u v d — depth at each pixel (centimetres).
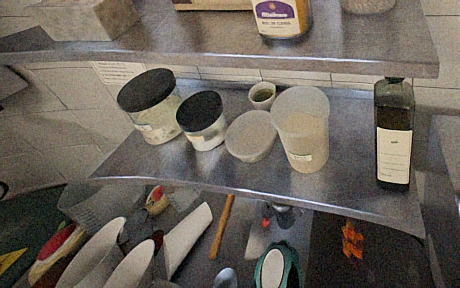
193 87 83.5
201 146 62.5
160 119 67.5
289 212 88.2
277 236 90.0
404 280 73.6
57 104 105.4
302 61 35.4
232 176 57.6
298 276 82.3
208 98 65.3
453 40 59.5
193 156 62.9
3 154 121.8
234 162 60.3
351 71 34.4
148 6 55.8
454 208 45.7
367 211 49.1
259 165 59.0
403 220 47.7
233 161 60.6
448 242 53.7
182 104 64.6
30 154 121.7
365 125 64.5
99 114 105.3
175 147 65.6
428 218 69.7
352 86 71.9
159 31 46.0
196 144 62.6
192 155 63.1
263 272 80.0
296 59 35.4
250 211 96.6
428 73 32.1
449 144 51.7
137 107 60.1
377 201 50.3
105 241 95.1
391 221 48.2
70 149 118.9
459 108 67.9
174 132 67.5
